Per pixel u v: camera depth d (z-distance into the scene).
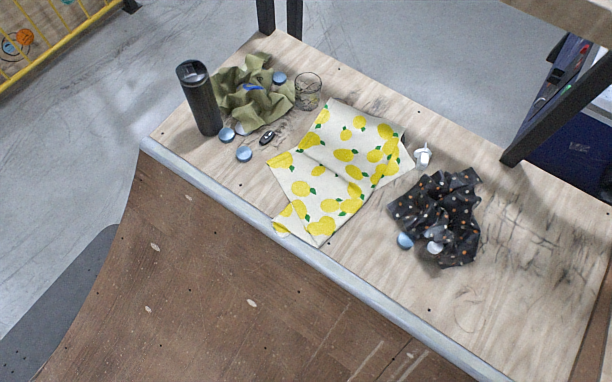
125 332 1.255
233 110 1.093
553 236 0.998
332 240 0.980
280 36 1.272
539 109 1.453
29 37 1.921
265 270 1.038
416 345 0.906
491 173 1.072
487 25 2.286
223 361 1.156
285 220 0.986
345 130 1.119
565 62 1.548
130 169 1.829
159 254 1.182
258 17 1.220
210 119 1.026
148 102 1.994
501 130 1.971
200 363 1.180
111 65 2.092
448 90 2.072
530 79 2.118
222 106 1.095
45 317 1.458
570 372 0.863
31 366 1.385
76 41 2.149
